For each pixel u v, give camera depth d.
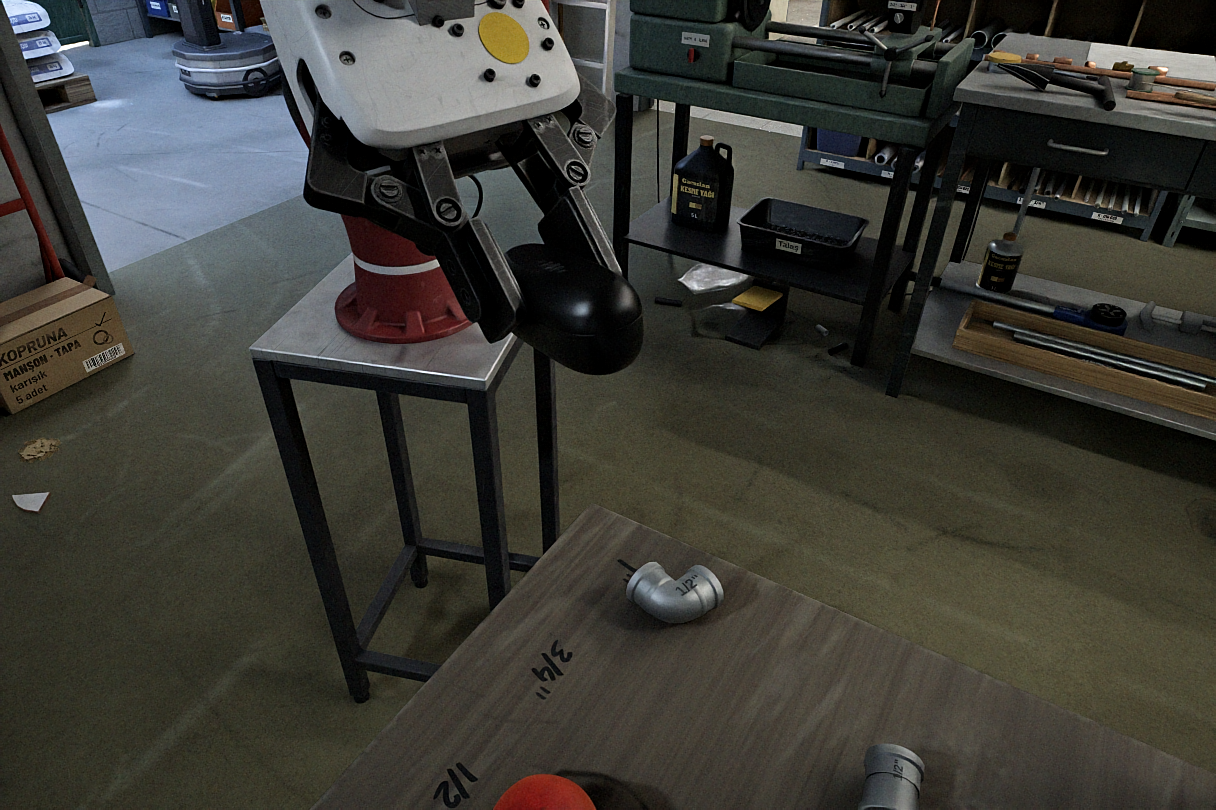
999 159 1.872
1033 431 2.183
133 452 2.069
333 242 3.087
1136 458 2.096
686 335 2.565
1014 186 3.366
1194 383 2.027
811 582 1.744
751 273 2.463
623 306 0.274
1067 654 1.601
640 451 2.096
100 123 4.215
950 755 0.465
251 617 1.651
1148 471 2.054
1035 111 1.751
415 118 0.284
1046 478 2.028
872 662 0.515
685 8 2.224
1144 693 1.531
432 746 0.466
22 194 2.248
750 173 3.733
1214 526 1.896
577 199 0.311
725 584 0.566
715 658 0.516
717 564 0.581
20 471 2.005
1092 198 3.269
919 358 2.472
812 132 3.690
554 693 0.494
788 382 2.359
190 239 3.094
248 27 5.321
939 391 2.330
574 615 0.543
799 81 2.155
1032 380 2.078
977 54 3.157
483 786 0.447
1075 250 3.105
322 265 2.931
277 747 1.423
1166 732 1.466
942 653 1.599
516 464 2.048
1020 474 2.039
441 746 0.466
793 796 0.444
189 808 1.335
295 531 1.850
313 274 2.873
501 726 0.476
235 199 3.416
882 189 3.591
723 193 2.605
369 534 1.845
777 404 2.270
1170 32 3.109
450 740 0.469
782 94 2.197
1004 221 3.321
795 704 0.490
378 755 0.461
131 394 2.274
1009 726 0.480
